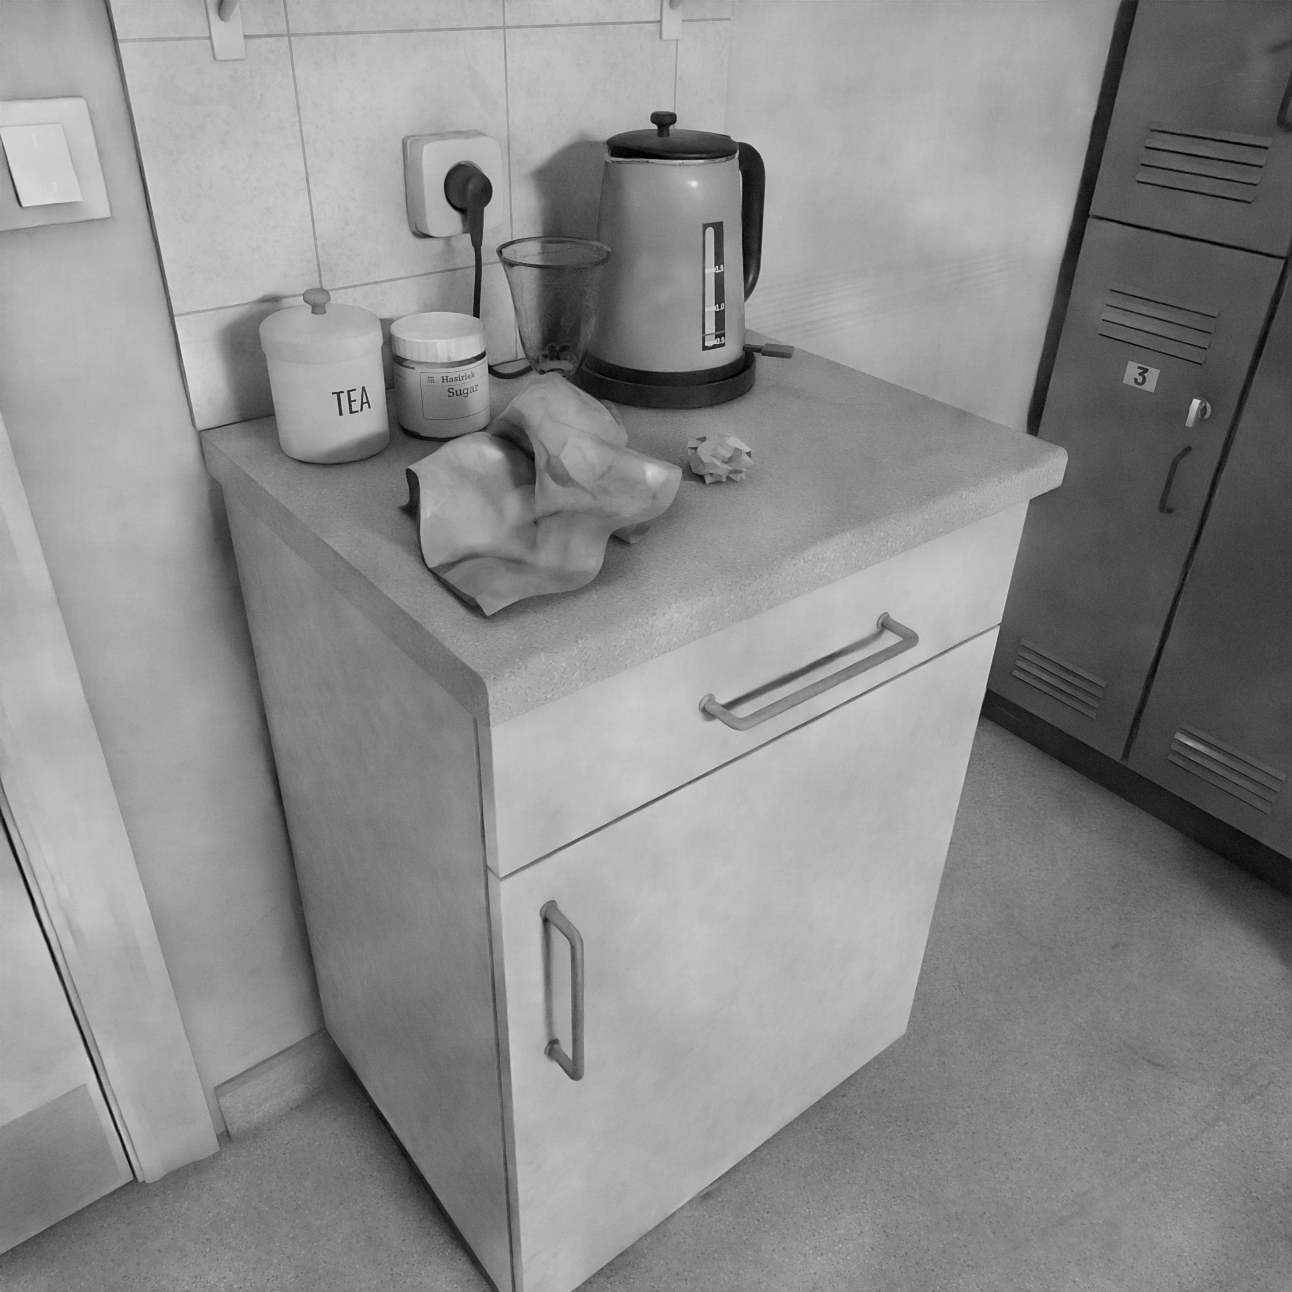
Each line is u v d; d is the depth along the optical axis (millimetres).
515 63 1015
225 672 1116
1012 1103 1462
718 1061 1132
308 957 1362
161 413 965
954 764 1172
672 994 1015
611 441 830
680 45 1115
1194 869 1834
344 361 884
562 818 805
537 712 740
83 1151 1268
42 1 790
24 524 914
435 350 926
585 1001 929
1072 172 1632
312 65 908
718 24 1131
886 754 1069
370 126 959
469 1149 1070
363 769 951
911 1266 1282
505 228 1082
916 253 1494
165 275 909
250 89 887
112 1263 1264
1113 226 1625
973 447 990
